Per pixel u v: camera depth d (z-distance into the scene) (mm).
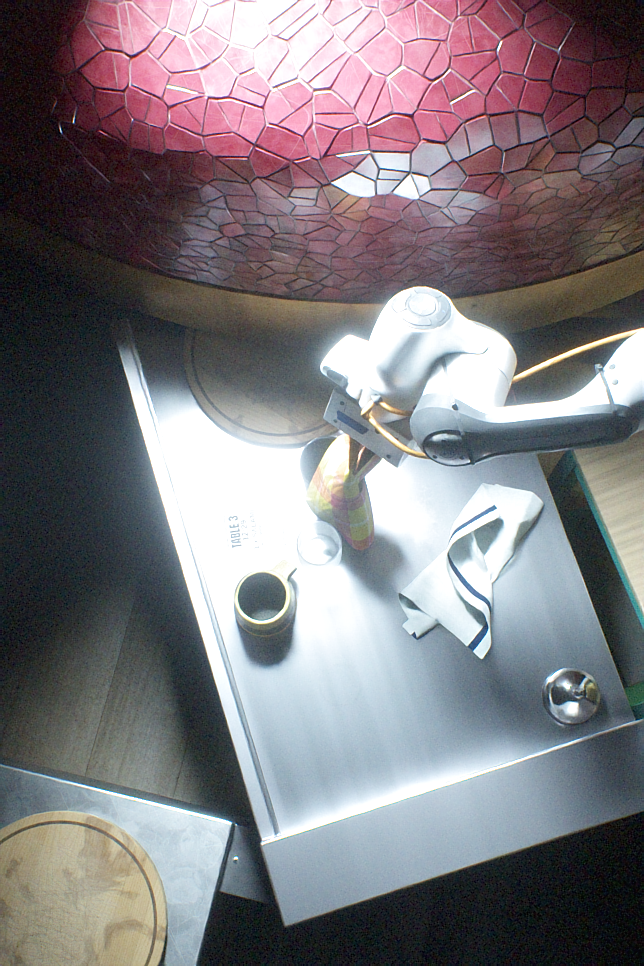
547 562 2016
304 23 1426
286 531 2028
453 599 1993
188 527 1914
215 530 2030
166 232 1734
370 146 1480
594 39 1443
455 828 1756
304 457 1957
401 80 1439
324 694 1966
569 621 1993
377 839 1753
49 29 1464
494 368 1486
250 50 1435
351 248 1695
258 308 1914
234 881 1947
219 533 2029
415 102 1448
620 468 2085
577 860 2721
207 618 1880
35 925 1878
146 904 1885
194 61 1446
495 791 1768
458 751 1944
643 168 1599
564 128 1486
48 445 2952
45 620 2852
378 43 1429
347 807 1924
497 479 2050
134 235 1778
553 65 1444
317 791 1930
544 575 2011
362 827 1757
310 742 1948
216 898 1961
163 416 2078
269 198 1574
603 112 1481
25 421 2967
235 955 2676
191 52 1444
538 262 1804
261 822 1808
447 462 1479
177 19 1436
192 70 1451
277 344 2089
